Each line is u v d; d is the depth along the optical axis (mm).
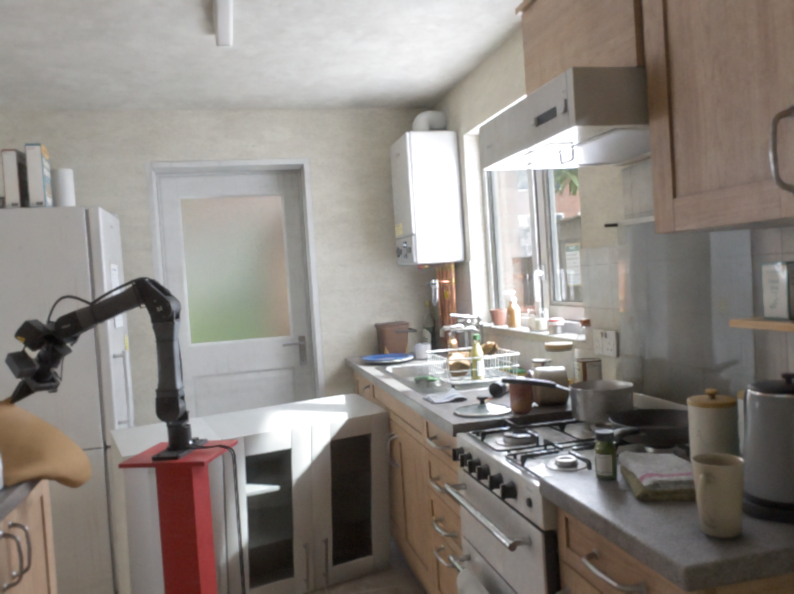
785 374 1222
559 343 2496
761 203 1241
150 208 3854
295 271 4273
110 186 3806
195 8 2495
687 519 1224
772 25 1188
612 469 1466
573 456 1677
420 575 2826
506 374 2908
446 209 3747
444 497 2405
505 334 3312
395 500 3235
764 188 1232
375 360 3625
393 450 3162
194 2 2442
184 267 4135
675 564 1057
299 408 3248
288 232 4261
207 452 1810
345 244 4104
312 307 4134
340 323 4103
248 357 4216
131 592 2722
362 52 3100
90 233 3058
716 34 1333
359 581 3178
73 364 3046
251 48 2954
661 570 1094
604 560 1366
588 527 1404
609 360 2390
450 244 3755
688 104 1427
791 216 1177
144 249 3850
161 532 1809
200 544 1814
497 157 1993
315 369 4210
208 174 4129
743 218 1287
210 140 3923
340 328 4104
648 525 1208
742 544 1103
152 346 3865
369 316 4143
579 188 2526
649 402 2092
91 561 3072
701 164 1401
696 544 1115
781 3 1166
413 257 3727
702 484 1111
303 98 3811
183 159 3891
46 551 2063
